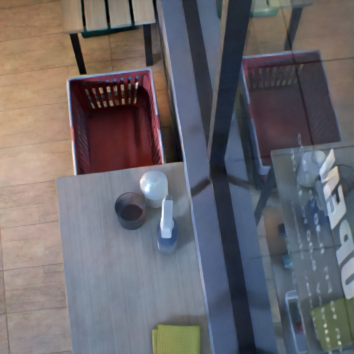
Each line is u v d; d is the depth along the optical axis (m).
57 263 2.684
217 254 2.240
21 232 2.722
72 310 1.848
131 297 1.861
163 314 1.847
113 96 2.687
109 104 2.730
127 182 1.968
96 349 1.815
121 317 1.843
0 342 2.579
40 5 3.066
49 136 2.857
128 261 1.894
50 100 2.911
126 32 3.020
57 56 2.980
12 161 2.820
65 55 2.981
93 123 2.746
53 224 2.734
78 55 2.793
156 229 1.924
